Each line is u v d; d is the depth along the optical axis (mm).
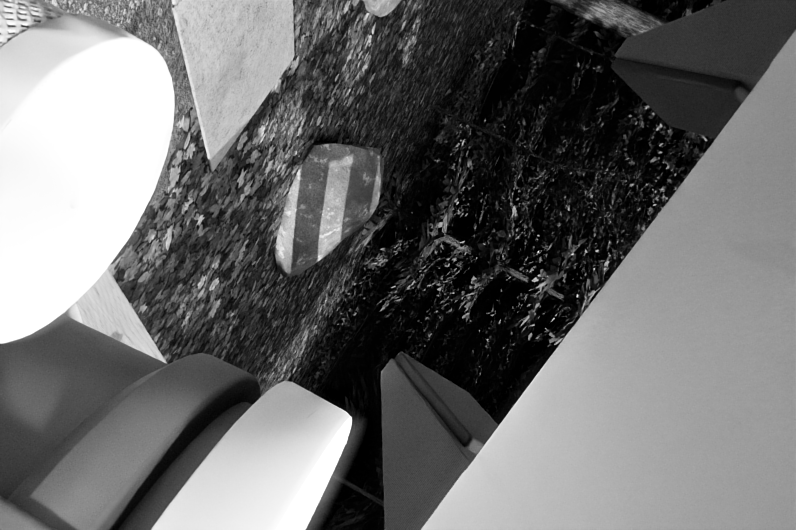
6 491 198
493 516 79
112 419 211
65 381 230
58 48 136
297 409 241
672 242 80
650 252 81
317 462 221
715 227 77
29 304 161
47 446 209
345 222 4248
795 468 59
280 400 242
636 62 135
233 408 255
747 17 117
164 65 166
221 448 209
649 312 77
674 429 69
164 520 189
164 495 207
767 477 61
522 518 76
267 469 209
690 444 67
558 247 7299
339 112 4287
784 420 62
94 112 149
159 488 209
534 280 6959
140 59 155
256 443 216
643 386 74
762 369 66
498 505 79
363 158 4206
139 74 158
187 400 227
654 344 75
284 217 4215
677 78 125
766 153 77
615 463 72
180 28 2193
